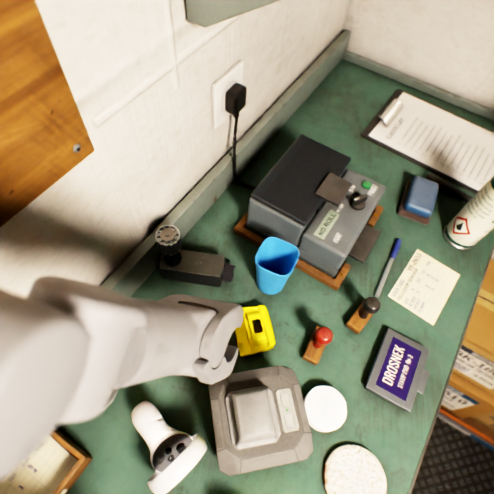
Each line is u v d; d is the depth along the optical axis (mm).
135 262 600
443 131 901
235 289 663
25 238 405
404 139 878
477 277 706
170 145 558
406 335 639
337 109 925
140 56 414
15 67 287
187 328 308
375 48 983
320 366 604
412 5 868
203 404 564
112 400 557
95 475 511
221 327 350
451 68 919
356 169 827
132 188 529
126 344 224
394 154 858
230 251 702
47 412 151
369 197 678
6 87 289
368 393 587
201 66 523
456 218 712
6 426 130
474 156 864
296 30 737
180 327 297
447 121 920
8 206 346
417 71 967
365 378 598
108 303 206
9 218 354
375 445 550
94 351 203
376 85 983
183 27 451
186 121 562
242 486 514
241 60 601
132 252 609
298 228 623
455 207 789
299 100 893
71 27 327
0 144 308
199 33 483
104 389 215
